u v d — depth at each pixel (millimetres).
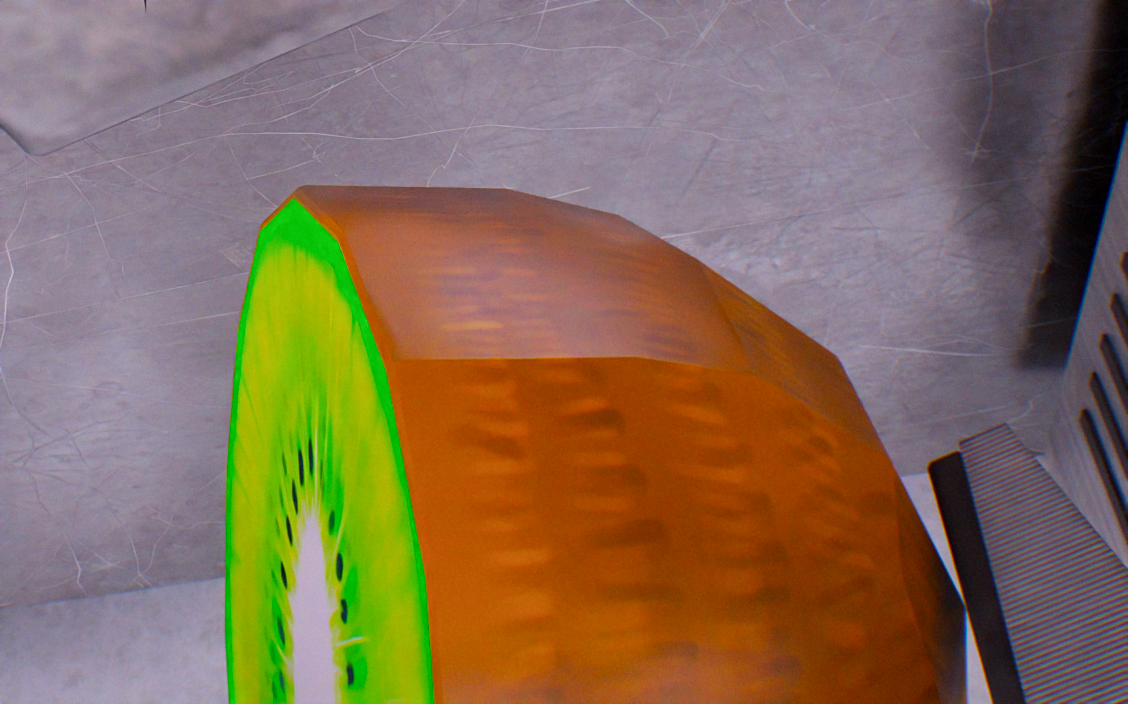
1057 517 106
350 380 111
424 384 103
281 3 390
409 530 100
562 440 102
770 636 99
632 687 97
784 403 107
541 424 102
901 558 106
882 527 107
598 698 97
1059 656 99
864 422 113
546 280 111
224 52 398
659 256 116
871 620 103
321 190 123
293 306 125
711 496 102
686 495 101
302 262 122
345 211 117
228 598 147
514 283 110
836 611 102
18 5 386
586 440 102
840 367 118
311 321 120
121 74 400
